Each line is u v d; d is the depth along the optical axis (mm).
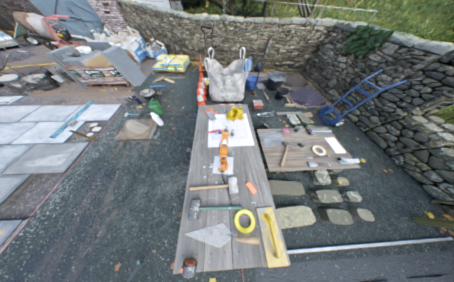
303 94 2727
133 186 1524
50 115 2316
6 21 5623
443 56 1452
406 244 1210
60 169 1625
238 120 1192
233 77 2170
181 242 605
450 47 1397
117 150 1862
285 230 1265
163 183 1554
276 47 3392
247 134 1076
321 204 1429
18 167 1634
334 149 1160
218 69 2710
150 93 2671
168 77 3443
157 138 2028
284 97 2907
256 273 1098
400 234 1260
